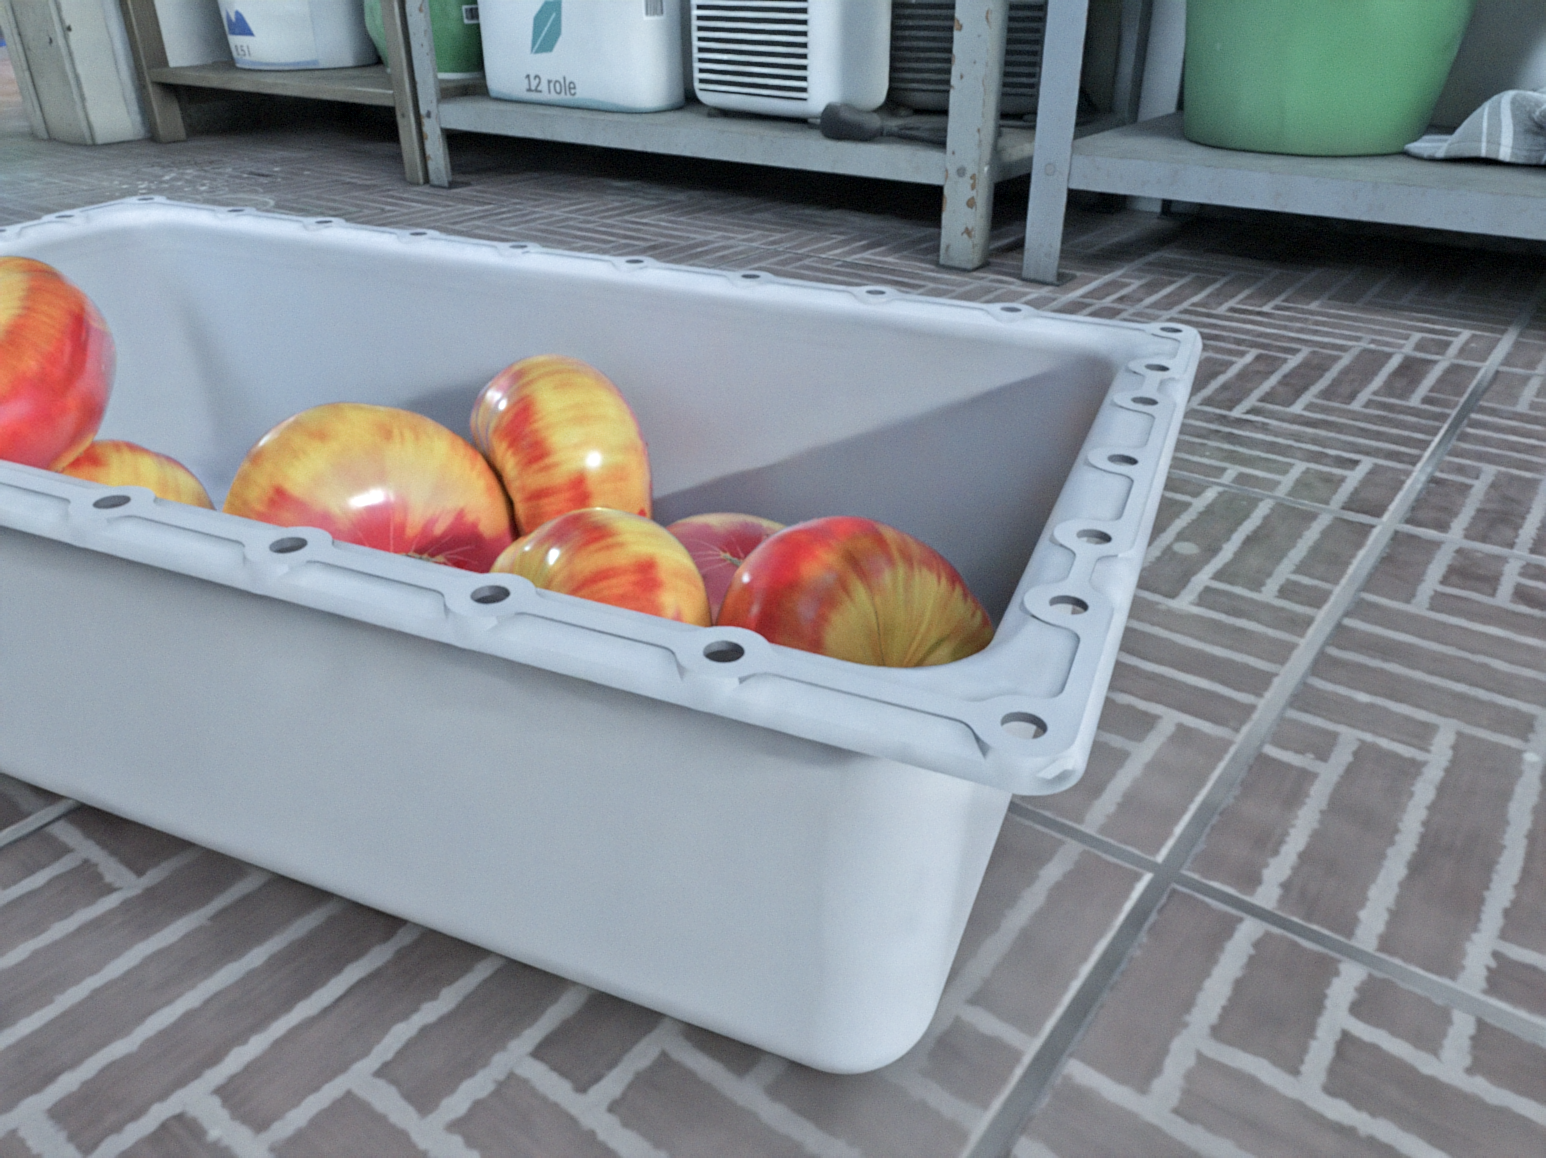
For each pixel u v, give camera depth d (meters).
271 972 0.365
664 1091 0.325
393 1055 0.337
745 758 0.270
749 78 1.294
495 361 0.564
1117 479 0.325
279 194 1.557
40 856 0.412
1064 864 0.405
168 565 0.281
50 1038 0.343
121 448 0.452
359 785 0.334
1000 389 0.472
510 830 0.316
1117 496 0.315
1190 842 0.415
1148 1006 0.351
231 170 1.734
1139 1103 0.321
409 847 0.338
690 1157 0.308
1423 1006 0.350
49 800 0.440
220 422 0.656
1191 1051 0.336
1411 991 0.355
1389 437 0.758
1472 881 0.397
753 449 0.529
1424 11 0.954
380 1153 0.309
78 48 1.911
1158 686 0.503
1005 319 0.463
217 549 0.279
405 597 0.261
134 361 0.621
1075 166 1.052
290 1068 0.333
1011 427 0.477
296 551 0.297
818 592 0.354
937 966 0.307
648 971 0.321
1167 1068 0.331
